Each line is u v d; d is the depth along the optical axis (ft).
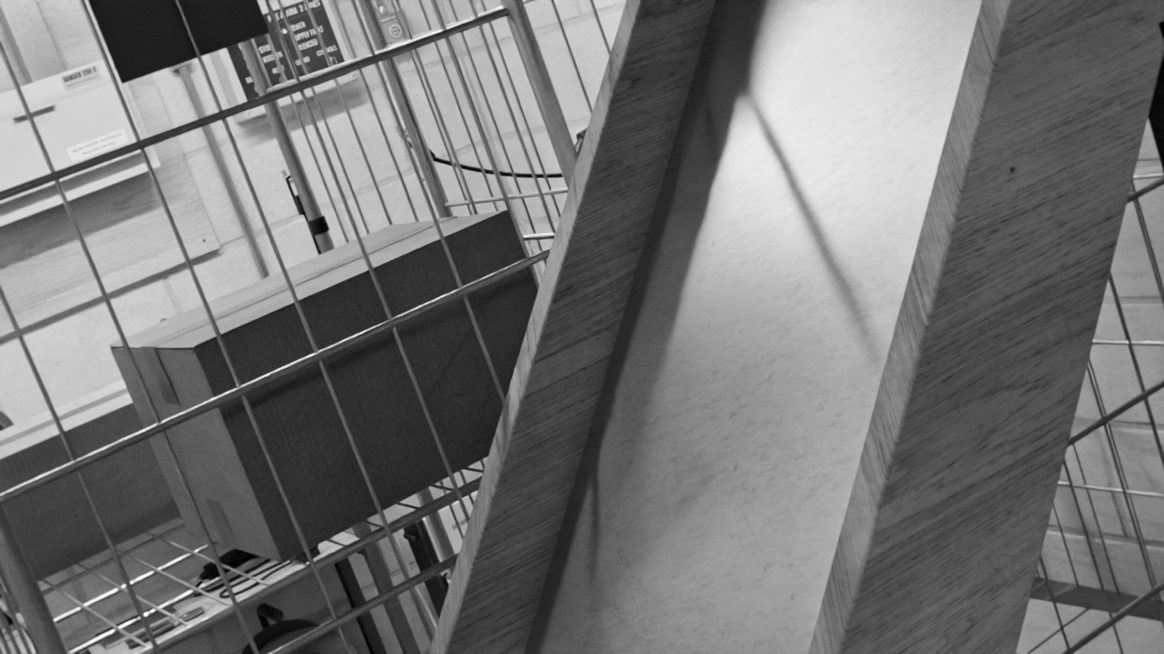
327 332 5.815
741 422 4.902
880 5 4.999
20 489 5.036
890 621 3.873
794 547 4.509
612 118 5.654
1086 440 9.339
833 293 4.732
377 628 13.262
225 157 12.619
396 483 5.950
